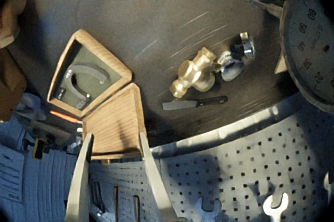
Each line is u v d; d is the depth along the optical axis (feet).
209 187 0.883
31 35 0.212
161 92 0.810
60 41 0.334
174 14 0.353
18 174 1.366
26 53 0.269
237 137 1.078
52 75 0.488
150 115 1.106
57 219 1.812
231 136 1.131
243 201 0.606
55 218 1.767
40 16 0.171
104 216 1.580
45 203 1.857
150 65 0.591
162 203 0.180
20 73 0.324
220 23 0.376
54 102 0.630
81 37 0.313
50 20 0.219
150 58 0.550
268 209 0.345
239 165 0.803
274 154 0.612
